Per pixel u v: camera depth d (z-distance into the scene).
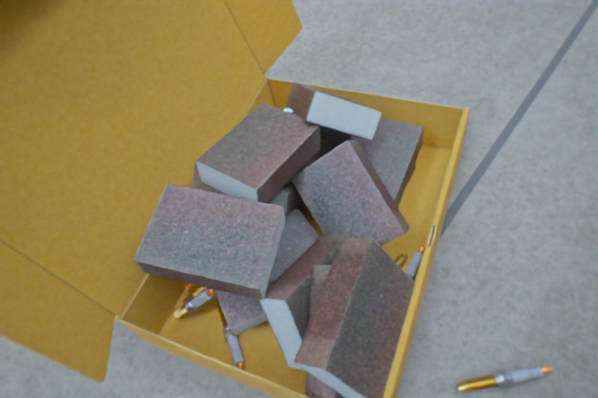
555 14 0.645
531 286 0.430
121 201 0.398
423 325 0.426
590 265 0.432
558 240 0.451
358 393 0.311
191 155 0.465
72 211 0.360
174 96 0.440
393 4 0.726
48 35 0.334
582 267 0.432
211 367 0.416
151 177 0.424
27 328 0.295
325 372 0.295
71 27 0.348
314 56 0.685
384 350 0.336
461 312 0.427
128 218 0.405
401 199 0.509
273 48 0.547
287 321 0.356
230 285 0.344
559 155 0.508
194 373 0.438
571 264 0.435
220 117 0.497
